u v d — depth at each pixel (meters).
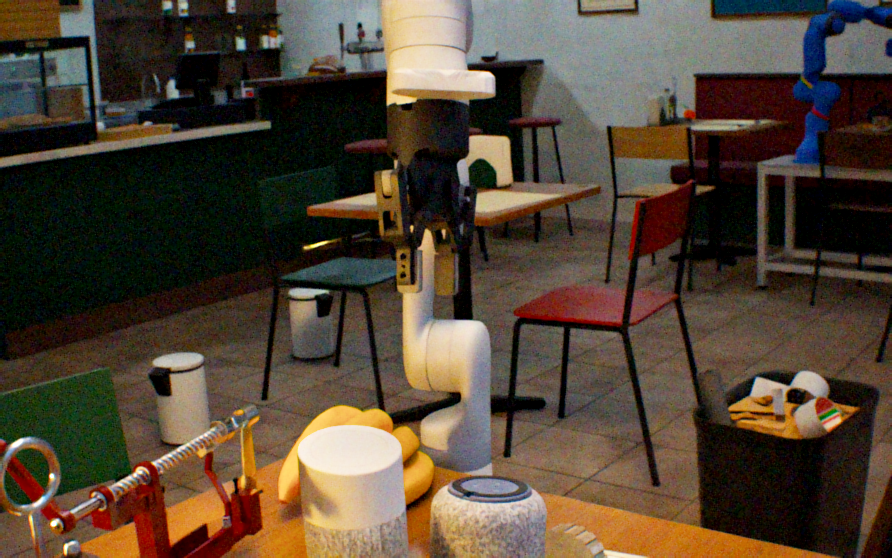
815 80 5.080
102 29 7.691
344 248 4.224
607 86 7.330
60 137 4.768
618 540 1.056
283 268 6.012
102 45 7.706
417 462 1.197
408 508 1.163
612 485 3.056
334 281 3.784
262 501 1.198
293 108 5.975
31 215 4.723
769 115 6.572
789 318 4.716
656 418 3.577
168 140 5.226
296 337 4.489
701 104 6.846
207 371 4.400
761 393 2.286
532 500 0.875
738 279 5.530
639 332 4.641
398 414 3.674
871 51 6.176
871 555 1.277
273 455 3.436
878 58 6.158
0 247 4.608
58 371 4.491
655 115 5.889
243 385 4.188
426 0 0.963
